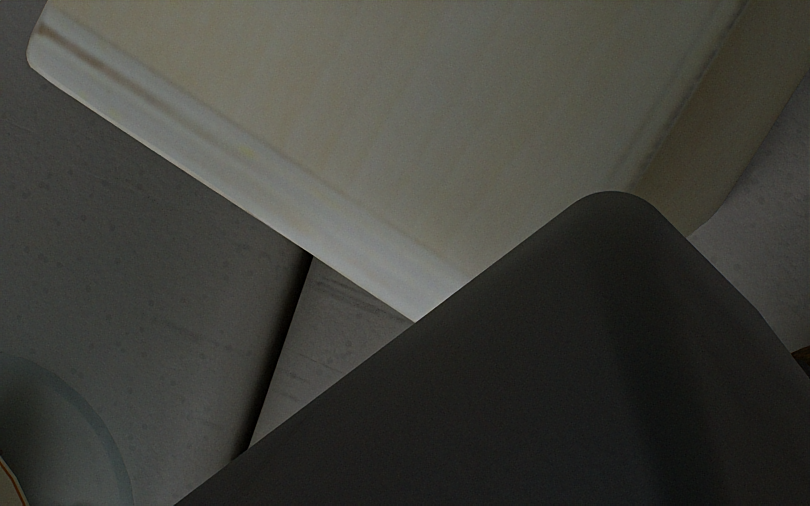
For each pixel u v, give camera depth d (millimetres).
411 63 206
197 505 151
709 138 258
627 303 109
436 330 138
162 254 442
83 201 445
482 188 205
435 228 207
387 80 207
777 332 409
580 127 202
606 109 201
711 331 115
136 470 449
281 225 211
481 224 206
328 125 209
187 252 440
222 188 212
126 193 442
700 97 209
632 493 93
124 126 214
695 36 198
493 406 110
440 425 114
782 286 407
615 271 115
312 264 438
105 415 450
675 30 198
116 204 443
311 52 208
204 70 212
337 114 208
